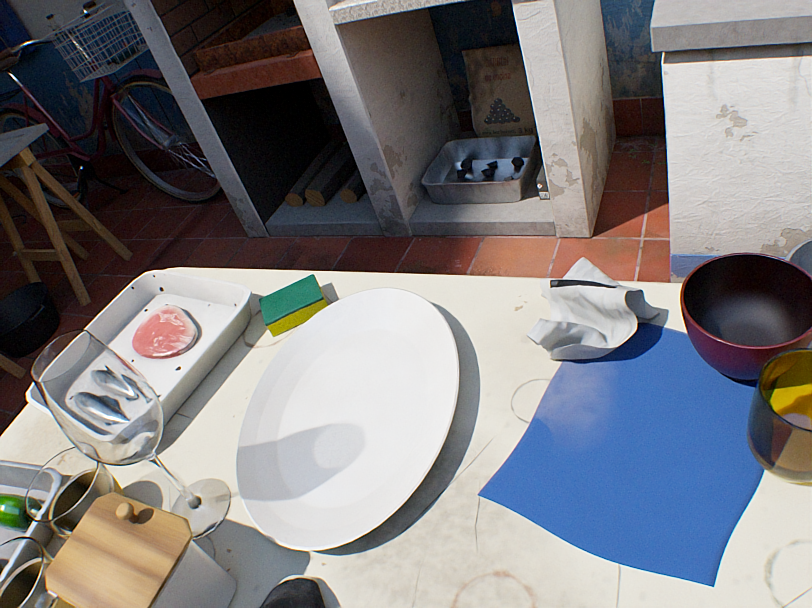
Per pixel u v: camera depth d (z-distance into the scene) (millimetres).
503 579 456
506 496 508
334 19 1607
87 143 3417
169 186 2859
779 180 1228
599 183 1908
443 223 2018
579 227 1809
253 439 619
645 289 636
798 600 374
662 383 543
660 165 1996
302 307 752
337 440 602
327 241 2245
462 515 508
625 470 492
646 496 469
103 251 2800
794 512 419
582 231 1815
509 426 562
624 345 589
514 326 655
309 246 2257
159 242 2674
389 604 467
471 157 2237
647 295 629
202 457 645
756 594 387
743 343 531
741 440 476
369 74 1804
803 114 1113
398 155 1990
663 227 1763
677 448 491
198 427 682
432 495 531
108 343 862
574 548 457
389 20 1891
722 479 457
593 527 464
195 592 463
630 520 458
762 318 537
